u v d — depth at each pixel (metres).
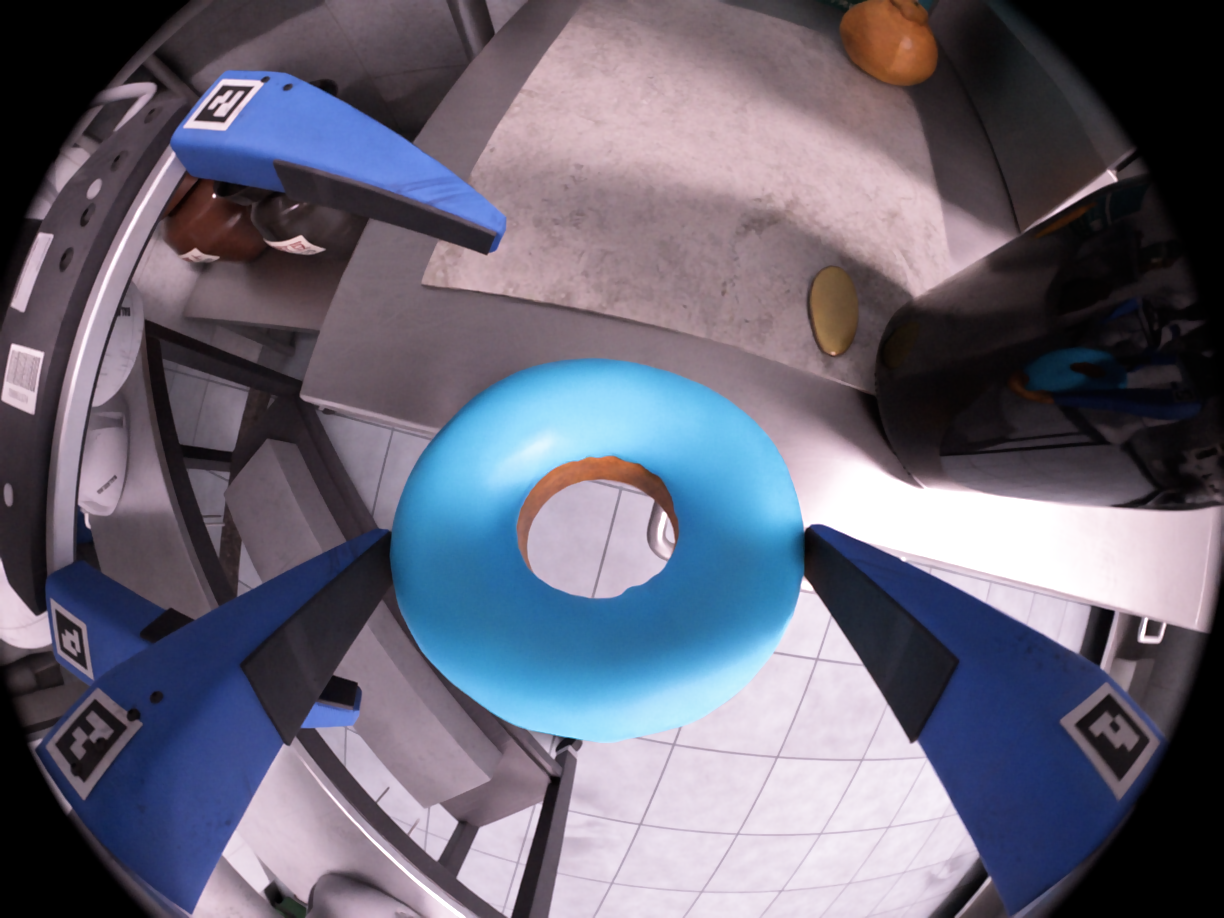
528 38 0.175
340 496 0.811
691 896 0.920
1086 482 0.059
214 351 0.573
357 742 0.998
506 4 0.328
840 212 0.157
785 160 0.159
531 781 0.759
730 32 0.167
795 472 0.154
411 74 0.470
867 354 0.153
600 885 0.938
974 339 0.086
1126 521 0.138
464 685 0.078
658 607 0.082
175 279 0.587
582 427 0.101
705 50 0.166
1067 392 0.056
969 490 0.114
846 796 0.921
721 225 0.158
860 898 0.871
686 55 0.166
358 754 0.996
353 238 0.543
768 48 0.165
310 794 0.320
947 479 0.121
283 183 0.065
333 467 0.828
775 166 0.159
